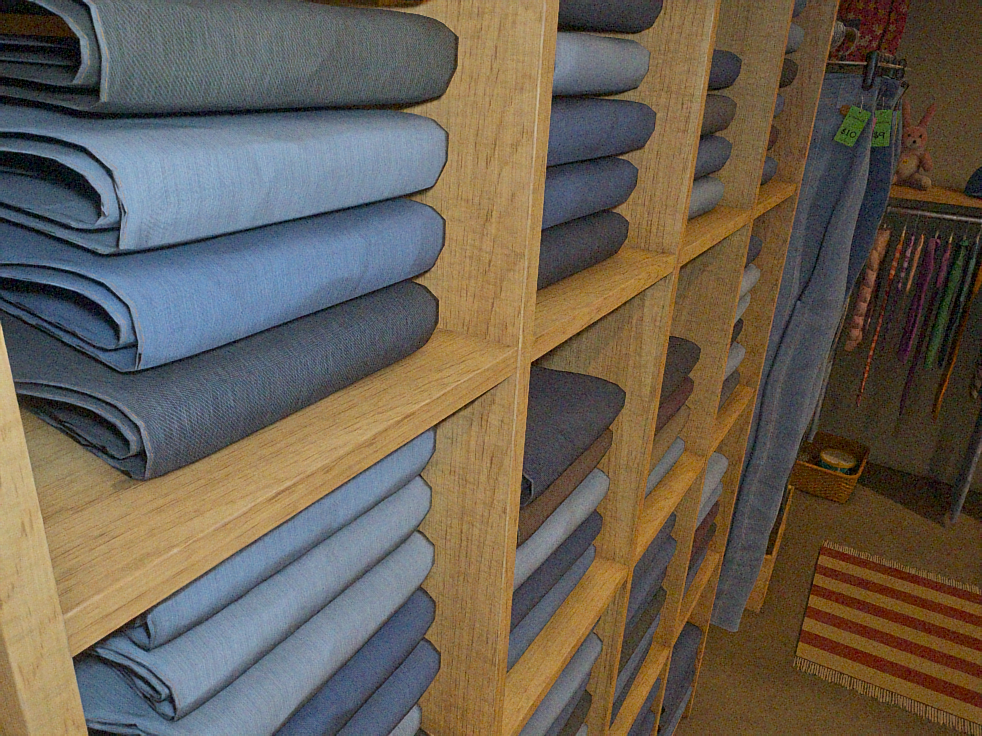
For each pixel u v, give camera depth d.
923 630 2.209
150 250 0.331
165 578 0.298
